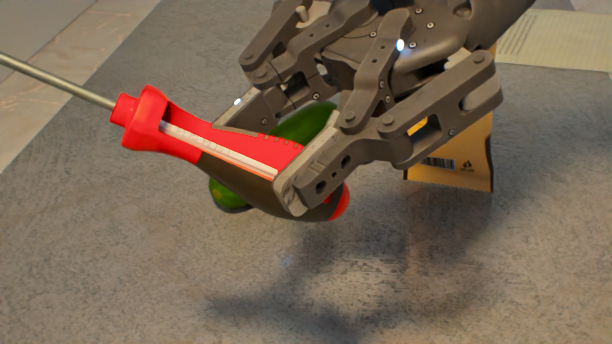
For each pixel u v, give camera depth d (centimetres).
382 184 72.8
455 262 62.0
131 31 112.8
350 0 41.6
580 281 59.5
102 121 86.6
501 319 56.0
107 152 80.2
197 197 71.9
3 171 77.5
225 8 119.8
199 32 110.8
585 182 71.9
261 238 65.8
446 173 71.3
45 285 61.3
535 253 62.7
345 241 65.0
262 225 67.5
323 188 36.9
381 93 37.9
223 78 96.1
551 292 58.4
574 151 77.0
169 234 66.8
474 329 55.2
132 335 55.9
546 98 87.8
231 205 67.7
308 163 36.6
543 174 73.4
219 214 69.3
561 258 62.0
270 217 68.6
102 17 118.7
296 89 42.9
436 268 61.4
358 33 41.0
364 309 57.4
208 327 56.3
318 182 36.4
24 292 60.6
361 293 59.0
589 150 77.1
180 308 58.3
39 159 79.4
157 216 69.3
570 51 99.5
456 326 55.5
